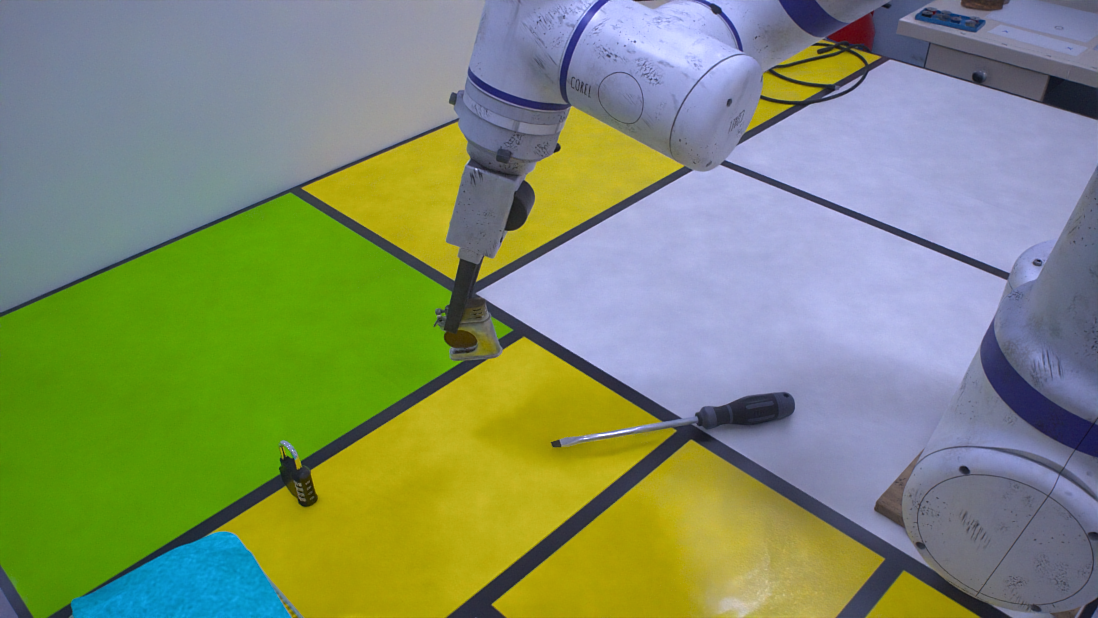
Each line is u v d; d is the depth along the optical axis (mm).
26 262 1271
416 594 893
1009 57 2030
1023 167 1570
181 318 1257
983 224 1422
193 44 1311
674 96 694
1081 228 574
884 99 1799
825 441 1051
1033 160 1590
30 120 1193
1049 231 1404
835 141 1655
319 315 1258
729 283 1304
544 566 918
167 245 1408
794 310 1251
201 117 1370
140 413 1105
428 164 1605
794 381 1135
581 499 987
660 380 1140
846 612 868
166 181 1374
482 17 777
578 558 925
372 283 1317
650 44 703
